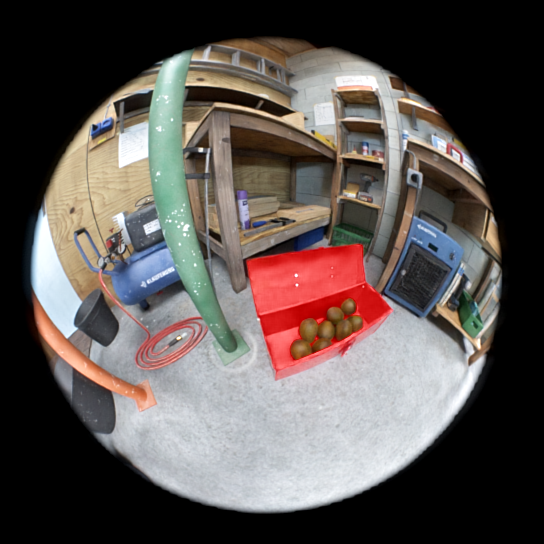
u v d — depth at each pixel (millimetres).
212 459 111
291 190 1317
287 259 454
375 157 484
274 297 479
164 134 83
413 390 173
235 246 578
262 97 404
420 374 207
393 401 190
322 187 1120
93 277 398
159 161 106
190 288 248
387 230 825
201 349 459
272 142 661
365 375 324
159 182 126
